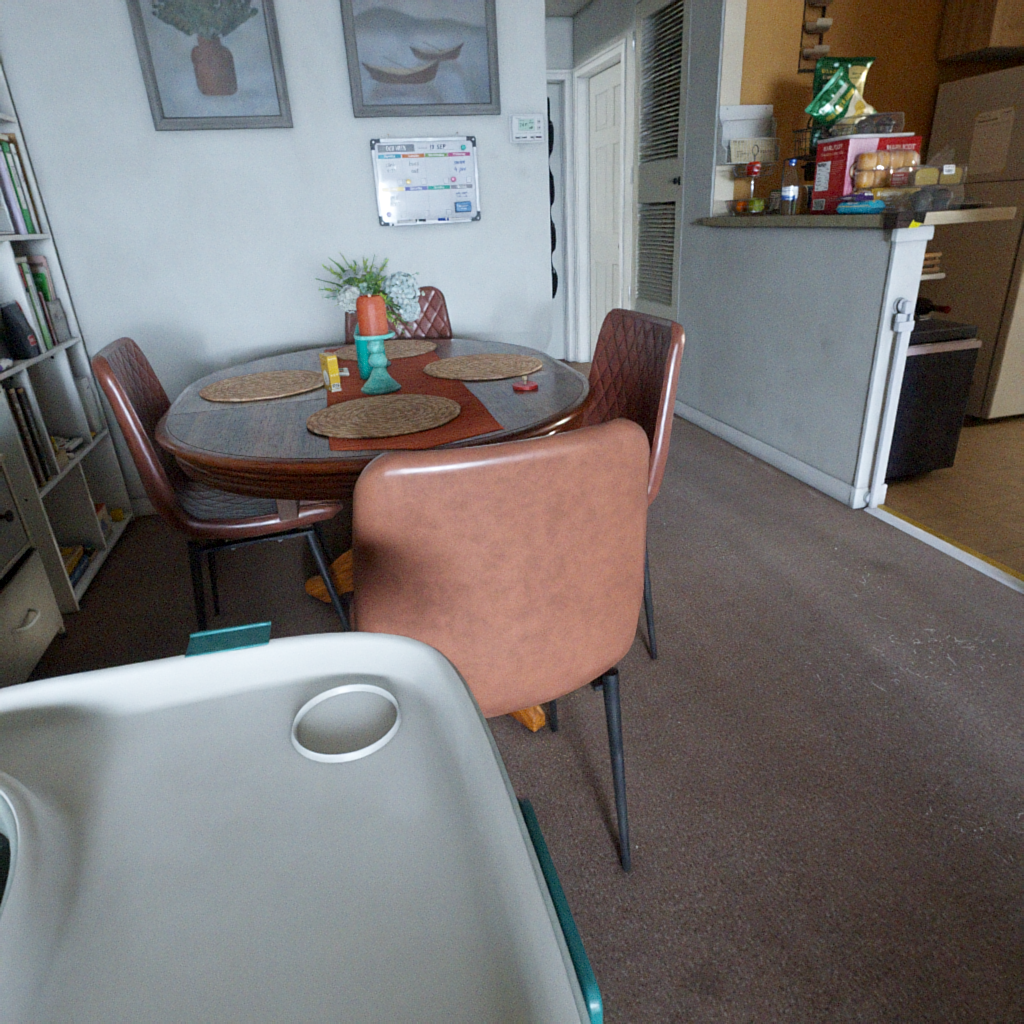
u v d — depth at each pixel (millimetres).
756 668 1859
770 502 2872
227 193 2703
